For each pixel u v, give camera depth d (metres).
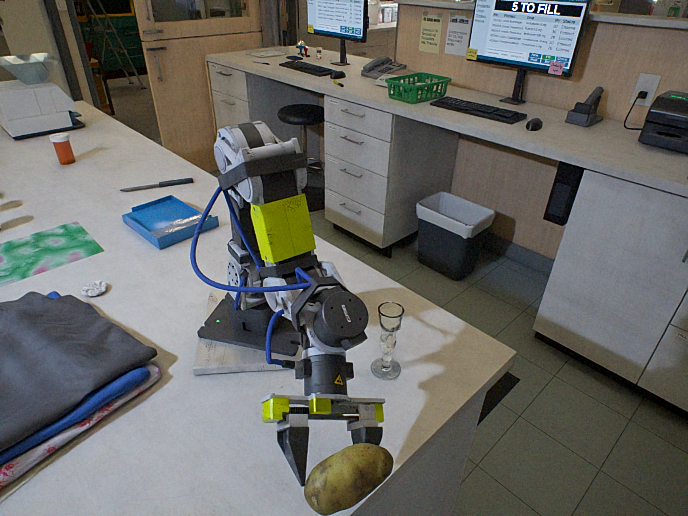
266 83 3.109
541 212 2.498
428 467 0.777
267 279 0.595
